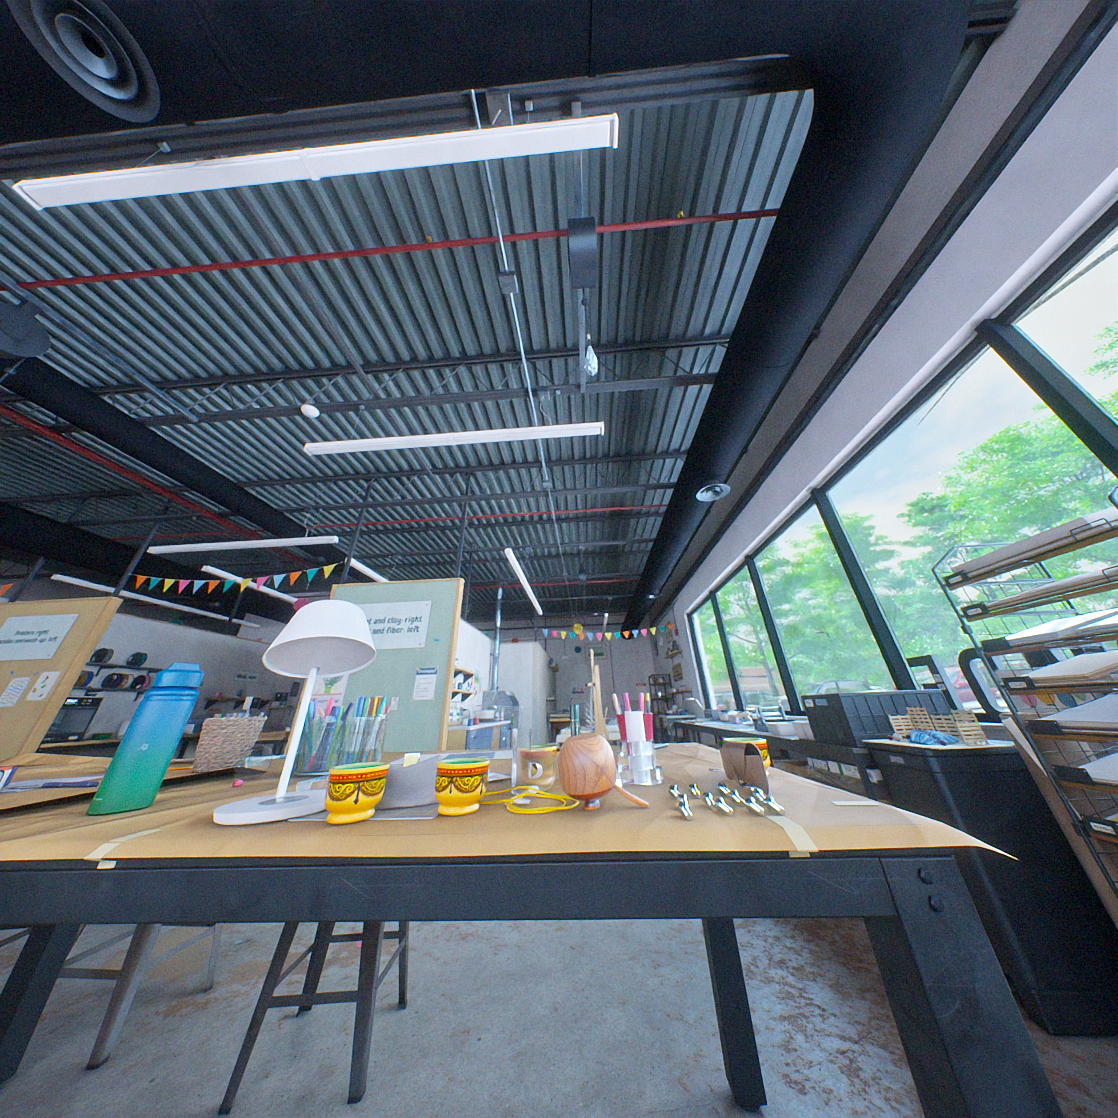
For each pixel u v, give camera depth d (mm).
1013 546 1311
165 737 724
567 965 1626
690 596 7084
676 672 8529
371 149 1349
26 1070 1219
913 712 1921
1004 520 19252
